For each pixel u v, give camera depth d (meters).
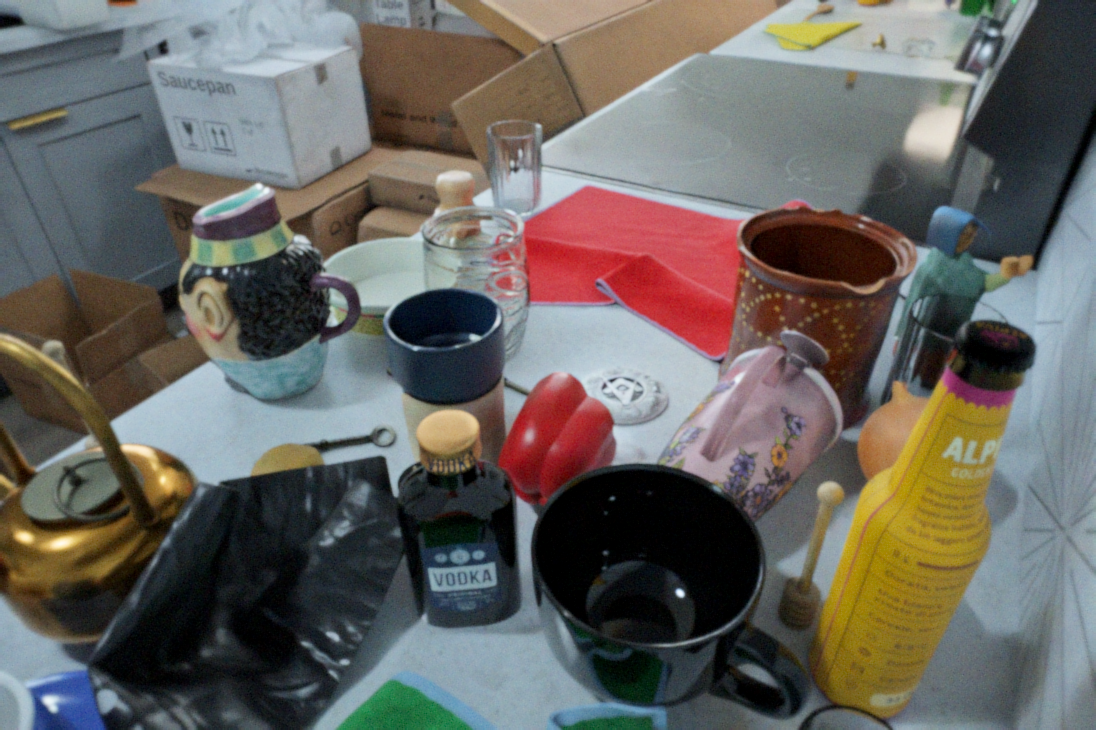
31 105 1.879
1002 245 0.773
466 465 0.356
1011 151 0.725
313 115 1.952
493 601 0.410
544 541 0.385
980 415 0.273
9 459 0.405
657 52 1.782
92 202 2.089
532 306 0.718
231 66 1.883
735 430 0.449
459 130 2.373
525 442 0.466
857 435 0.558
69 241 2.058
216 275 0.522
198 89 1.916
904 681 0.355
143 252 2.268
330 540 0.415
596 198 0.930
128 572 0.383
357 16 2.744
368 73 2.343
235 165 2.016
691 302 0.705
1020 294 0.726
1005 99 0.705
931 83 1.350
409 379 0.466
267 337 0.542
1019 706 0.372
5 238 1.919
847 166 1.014
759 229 0.566
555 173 1.014
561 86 1.549
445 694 0.380
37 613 0.377
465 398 0.479
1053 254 0.702
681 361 0.640
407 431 0.568
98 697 0.331
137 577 0.387
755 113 1.215
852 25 1.727
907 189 0.946
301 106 1.902
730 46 1.609
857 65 1.462
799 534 0.479
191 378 0.628
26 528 0.381
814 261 0.596
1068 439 0.440
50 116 1.904
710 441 0.438
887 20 1.812
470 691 0.393
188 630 0.395
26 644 0.420
